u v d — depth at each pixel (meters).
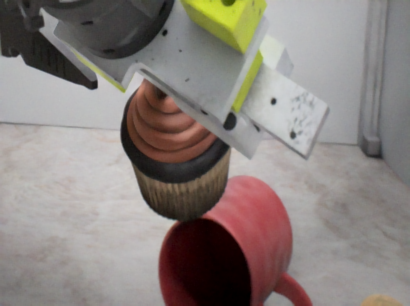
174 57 0.379
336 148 1.125
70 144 1.065
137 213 0.883
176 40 0.381
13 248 0.788
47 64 0.511
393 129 1.063
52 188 0.928
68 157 1.021
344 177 1.025
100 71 0.400
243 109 0.380
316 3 1.120
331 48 1.127
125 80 0.387
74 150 1.046
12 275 0.740
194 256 0.725
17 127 1.111
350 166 1.063
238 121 0.369
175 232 0.679
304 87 1.132
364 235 0.872
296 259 0.809
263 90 0.379
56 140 1.075
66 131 1.110
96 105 1.126
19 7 0.514
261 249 0.655
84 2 0.345
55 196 0.908
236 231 0.641
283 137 0.369
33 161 1.000
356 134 1.142
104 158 1.027
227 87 0.365
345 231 0.878
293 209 0.922
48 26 0.507
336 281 0.773
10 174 0.957
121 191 0.935
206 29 0.376
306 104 0.370
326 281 0.772
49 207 0.881
